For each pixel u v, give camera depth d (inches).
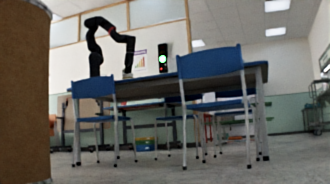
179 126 184.83
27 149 46.53
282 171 47.70
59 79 225.81
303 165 51.83
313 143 113.13
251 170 53.29
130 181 50.36
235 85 97.71
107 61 210.38
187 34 189.14
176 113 186.51
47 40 55.38
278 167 53.40
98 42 215.34
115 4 215.00
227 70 61.33
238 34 301.88
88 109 198.93
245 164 64.20
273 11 242.31
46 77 54.31
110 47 210.76
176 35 192.28
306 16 252.26
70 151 209.24
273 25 276.75
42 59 52.67
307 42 311.69
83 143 210.71
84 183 49.81
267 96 323.69
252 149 114.77
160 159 97.85
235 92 103.31
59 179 55.85
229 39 317.64
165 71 189.33
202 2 223.12
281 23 271.26
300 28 285.12
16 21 47.30
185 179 49.02
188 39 188.51
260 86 69.91
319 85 282.50
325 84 264.69
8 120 44.43
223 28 282.72
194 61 64.66
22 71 47.46
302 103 307.88
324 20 221.23
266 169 52.50
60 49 228.98
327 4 201.26
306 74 309.14
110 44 211.06
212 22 266.05
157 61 195.41
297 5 228.56
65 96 208.35
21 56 47.56
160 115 190.45
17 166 44.42
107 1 212.20
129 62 90.02
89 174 63.31
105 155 141.46
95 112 196.39
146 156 118.25
